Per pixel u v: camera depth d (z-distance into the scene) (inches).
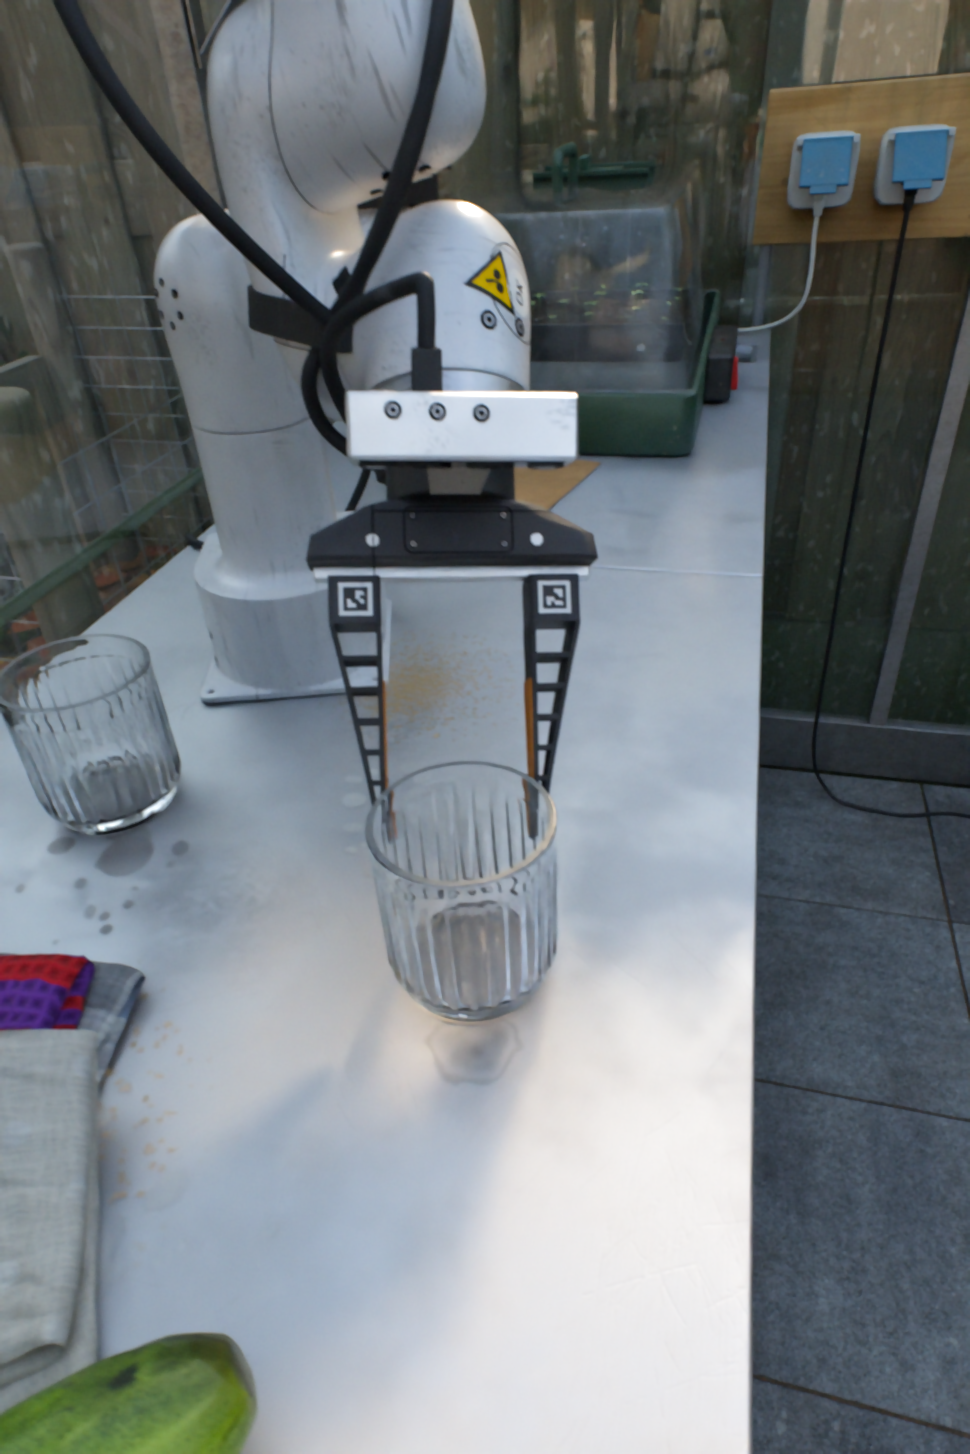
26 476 33.23
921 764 71.21
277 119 15.51
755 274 61.11
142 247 72.31
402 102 14.95
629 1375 11.86
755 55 55.80
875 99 48.70
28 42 65.18
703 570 30.12
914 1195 46.51
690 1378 11.81
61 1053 14.52
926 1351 41.18
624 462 38.67
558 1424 11.49
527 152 61.86
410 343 16.01
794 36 54.12
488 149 61.74
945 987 56.39
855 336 62.66
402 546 16.40
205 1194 14.04
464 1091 15.17
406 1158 14.30
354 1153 14.42
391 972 17.25
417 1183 13.98
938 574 70.27
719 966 16.96
